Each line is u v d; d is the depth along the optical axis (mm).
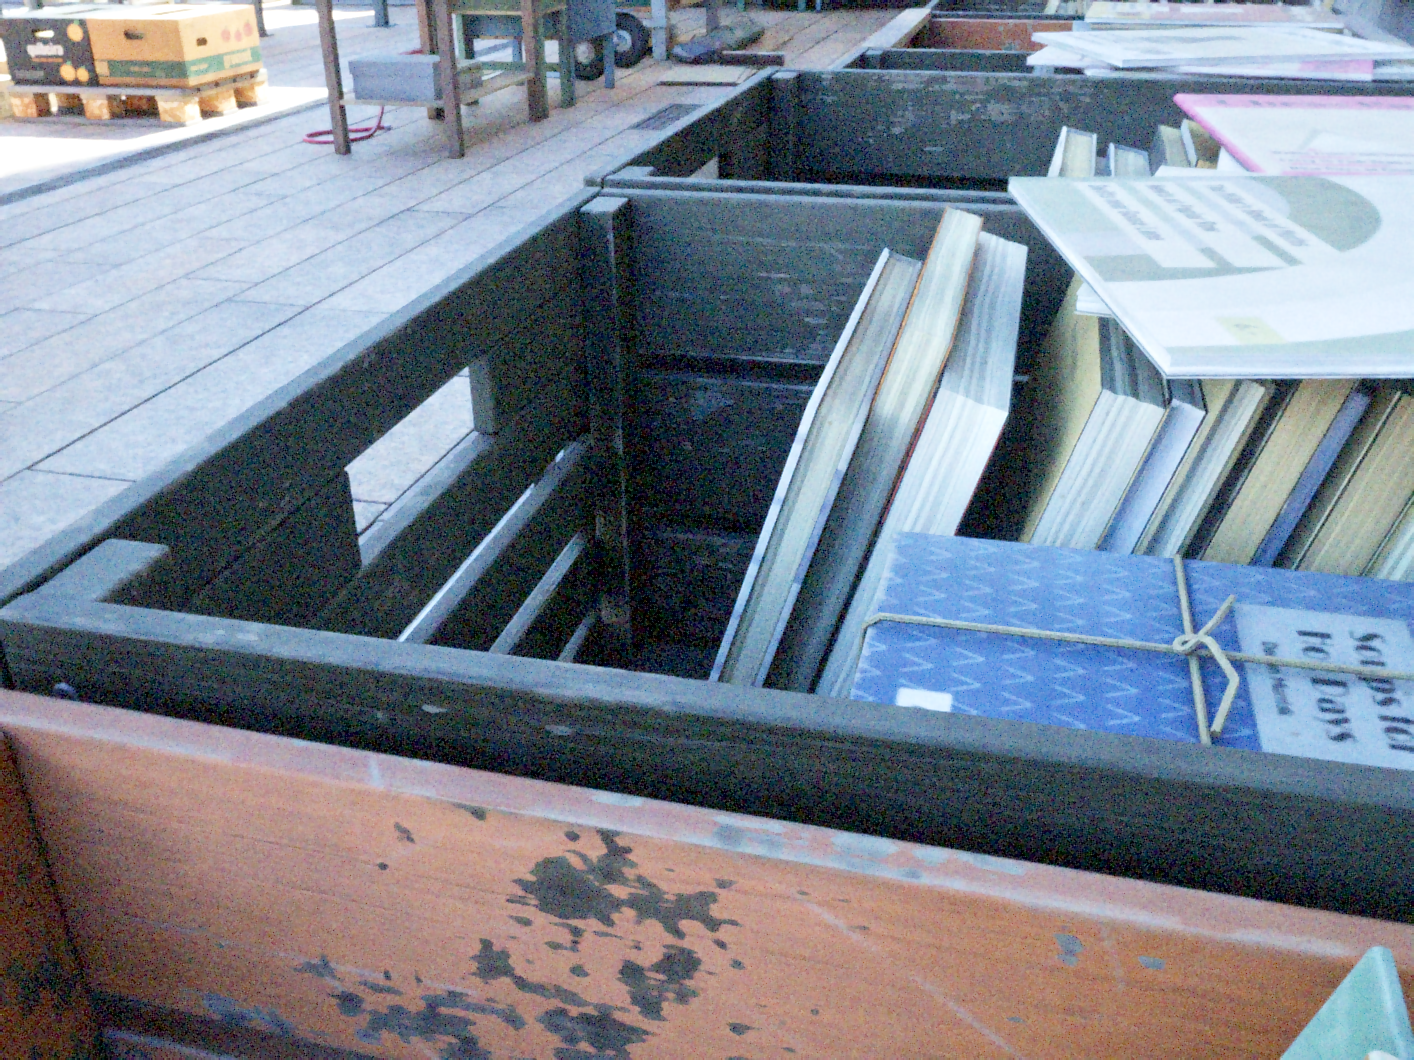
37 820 279
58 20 5005
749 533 750
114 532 322
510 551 584
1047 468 441
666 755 255
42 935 284
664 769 257
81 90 5067
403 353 464
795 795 252
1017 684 311
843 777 247
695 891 236
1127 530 428
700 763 254
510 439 570
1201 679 311
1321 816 226
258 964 280
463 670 261
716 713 248
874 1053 242
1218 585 351
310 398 406
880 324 509
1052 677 313
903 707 247
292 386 406
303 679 269
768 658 463
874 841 231
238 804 259
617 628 726
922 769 242
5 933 274
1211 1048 220
